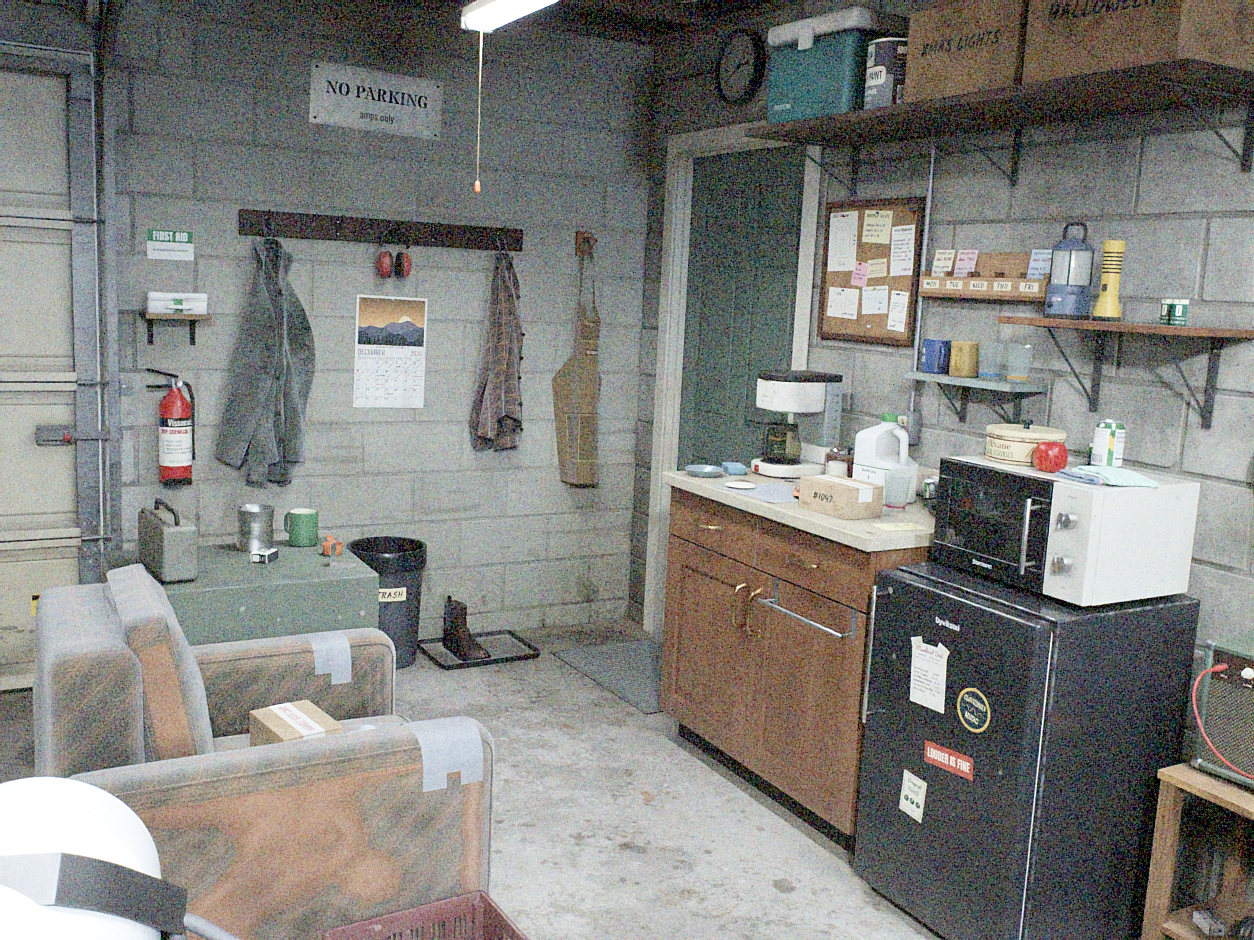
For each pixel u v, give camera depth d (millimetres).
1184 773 2448
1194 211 2712
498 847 3047
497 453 4758
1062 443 2657
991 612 2487
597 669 4471
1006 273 3203
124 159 3912
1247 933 2368
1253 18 2471
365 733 2245
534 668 4462
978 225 3298
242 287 4164
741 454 4472
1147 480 2518
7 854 400
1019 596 2588
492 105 4521
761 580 3290
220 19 3997
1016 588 2659
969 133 3316
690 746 3779
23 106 3724
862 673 2923
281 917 2127
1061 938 2576
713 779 3534
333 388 4383
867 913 2811
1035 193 3116
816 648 3082
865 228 3692
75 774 2033
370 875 2205
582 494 4986
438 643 4691
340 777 2147
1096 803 2564
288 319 4181
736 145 4325
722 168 4525
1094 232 2955
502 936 2214
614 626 5059
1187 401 2747
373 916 2218
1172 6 2363
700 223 4674
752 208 4357
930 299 3475
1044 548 2554
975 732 2536
